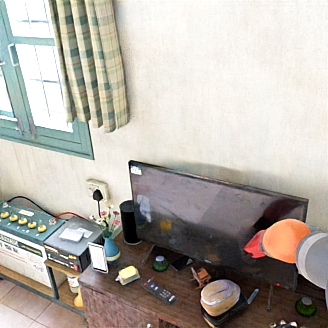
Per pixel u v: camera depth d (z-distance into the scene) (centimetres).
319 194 150.9
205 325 153.5
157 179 166.2
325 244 97.4
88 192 216.6
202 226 165.6
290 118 142.8
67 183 227.9
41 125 217.2
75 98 175.4
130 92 174.2
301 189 153.8
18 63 202.9
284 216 142.8
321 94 133.5
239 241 159.1
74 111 187.9
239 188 147.2
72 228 218.8
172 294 165.8
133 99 175.2
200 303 162.7
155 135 178.3
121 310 173.3
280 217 143.8
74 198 231.2
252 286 168.0
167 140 176.2
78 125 201.4
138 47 161.4
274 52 134.9
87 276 181.2
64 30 158.7
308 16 124.5
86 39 158.0
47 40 185.6
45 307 237.2
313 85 133.5
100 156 203.2
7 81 213.9
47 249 211.0
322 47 126.6
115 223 172.5
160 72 161.6
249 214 150.3
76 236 209.5
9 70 208.7
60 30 169.9
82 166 214.1
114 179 205.9
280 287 166.2
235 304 155.6
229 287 150.7
